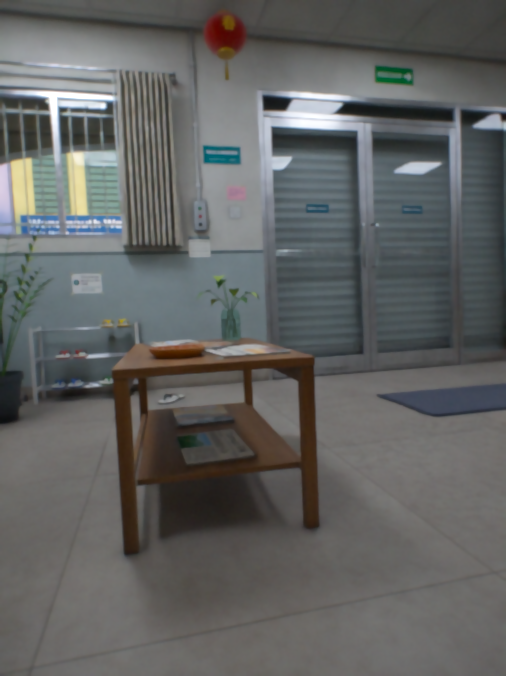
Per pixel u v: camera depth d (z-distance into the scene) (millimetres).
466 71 3894
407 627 788
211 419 1644
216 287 3482
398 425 2098
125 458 1053
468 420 2133
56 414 2660
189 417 1690
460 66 3878
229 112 3439
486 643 743
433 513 1209
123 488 1056
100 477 1587
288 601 871
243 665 719
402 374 3602
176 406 2740
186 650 756
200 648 759
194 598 893
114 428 2270
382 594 880
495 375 3365
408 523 1160
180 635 792
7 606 893
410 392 2802
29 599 913
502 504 1245
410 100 3790
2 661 750
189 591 916
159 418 1737
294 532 1139
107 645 776
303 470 1155
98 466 1707
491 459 1599
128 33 3244
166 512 1285
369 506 1267
